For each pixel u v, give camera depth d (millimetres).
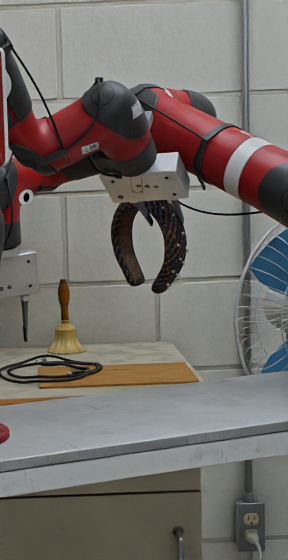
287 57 2802
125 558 2407
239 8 2784
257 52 2800
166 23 2790
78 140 2013
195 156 2191
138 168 2120
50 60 2804
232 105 2819
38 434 1905
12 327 2902
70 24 2791
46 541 2402
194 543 2402
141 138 2068
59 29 2796
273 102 2818
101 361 2670
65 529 2398
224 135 2171
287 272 2382
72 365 2573
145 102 2274
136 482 2383
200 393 2159
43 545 2404
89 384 2398
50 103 2822
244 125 2795
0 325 2901
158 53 2801
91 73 2808
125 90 2015
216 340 2905
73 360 2654
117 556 2407
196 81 2810
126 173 2133
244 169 2127
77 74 2809
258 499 2967
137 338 2905
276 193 2088
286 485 2962
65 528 2398
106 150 2071
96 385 2393
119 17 2788
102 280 2883
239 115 2822
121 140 2046
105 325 2900
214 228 2863
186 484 2383
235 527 2979
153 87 2324
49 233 2866
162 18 2788
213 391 2172
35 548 2405
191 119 2218
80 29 2793
